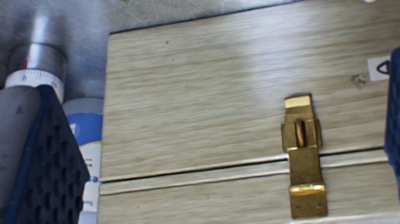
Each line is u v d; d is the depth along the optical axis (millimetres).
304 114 591
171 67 662
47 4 663
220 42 662
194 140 614
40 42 717
